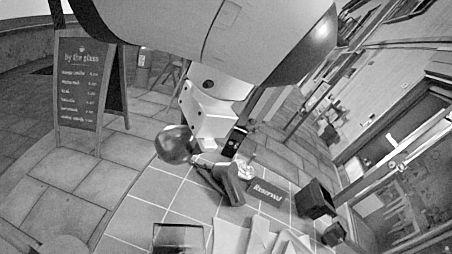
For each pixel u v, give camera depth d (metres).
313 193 0.457
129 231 0.305
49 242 0.711
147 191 0.348
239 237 0.392
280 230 0.451
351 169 2.465
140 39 0.052
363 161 2.264
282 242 0.423
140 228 0.316
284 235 0.435
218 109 0.187
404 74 1.132
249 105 1.524
